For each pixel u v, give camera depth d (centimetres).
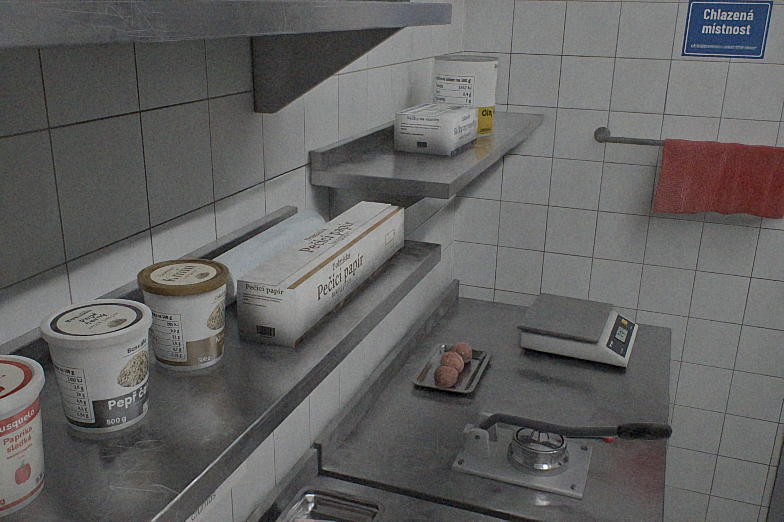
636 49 215.2
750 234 219.6
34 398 57.9
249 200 122.8
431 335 224.1
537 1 220.6
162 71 97.7
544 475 155.6
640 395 191.7
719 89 210.9
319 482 154.4
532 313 220.3
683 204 214.5
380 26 87.9
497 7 225.1
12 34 39.7
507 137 181.2
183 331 79.3
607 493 152.7
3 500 57.4
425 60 198.7
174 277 80.3
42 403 74.1
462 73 176.1
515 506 148.2
